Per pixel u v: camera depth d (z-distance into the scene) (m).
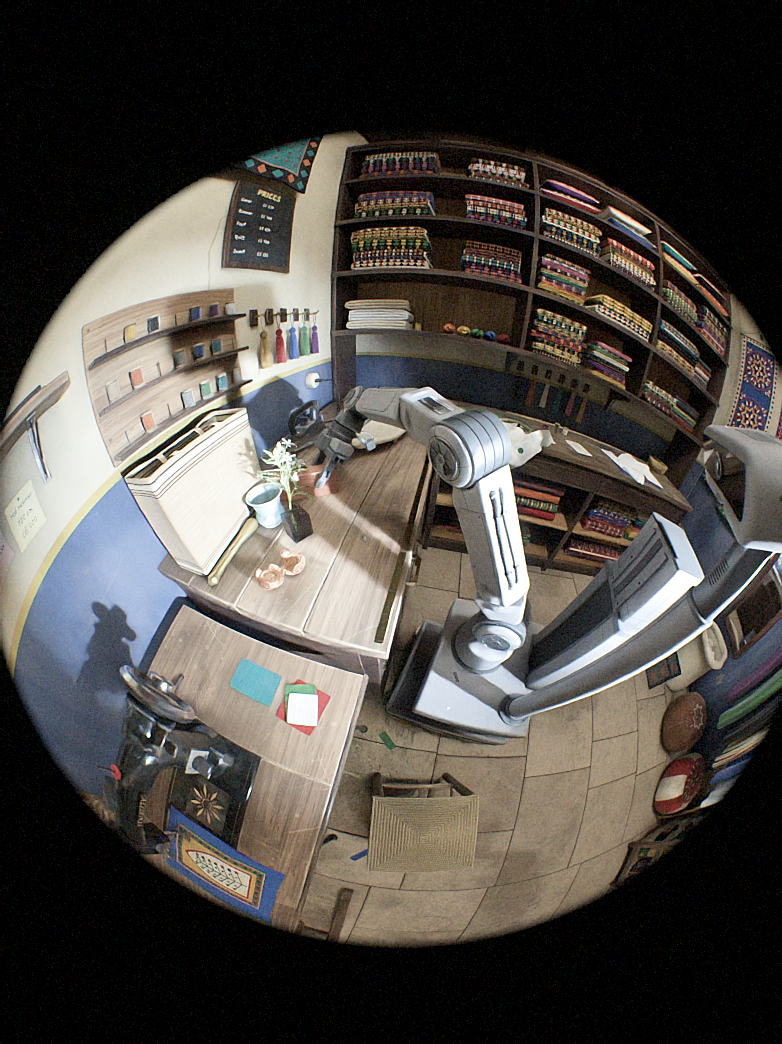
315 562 0.498
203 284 0.263
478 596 0.460
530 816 0.555
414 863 0.268
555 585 1.526
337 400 1.240
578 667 0.405
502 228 0.421
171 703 0.180
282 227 0.305
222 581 0.443
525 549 1.587
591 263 0.424
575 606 0.477
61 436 0.114
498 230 0.455
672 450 1.050
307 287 0.647
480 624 0.489
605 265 0.370
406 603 1.404
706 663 0.605
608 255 0.325
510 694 0.529
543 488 1.219
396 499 0.654
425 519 1.901
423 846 0.317
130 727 0.120
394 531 0.573
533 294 0.680
